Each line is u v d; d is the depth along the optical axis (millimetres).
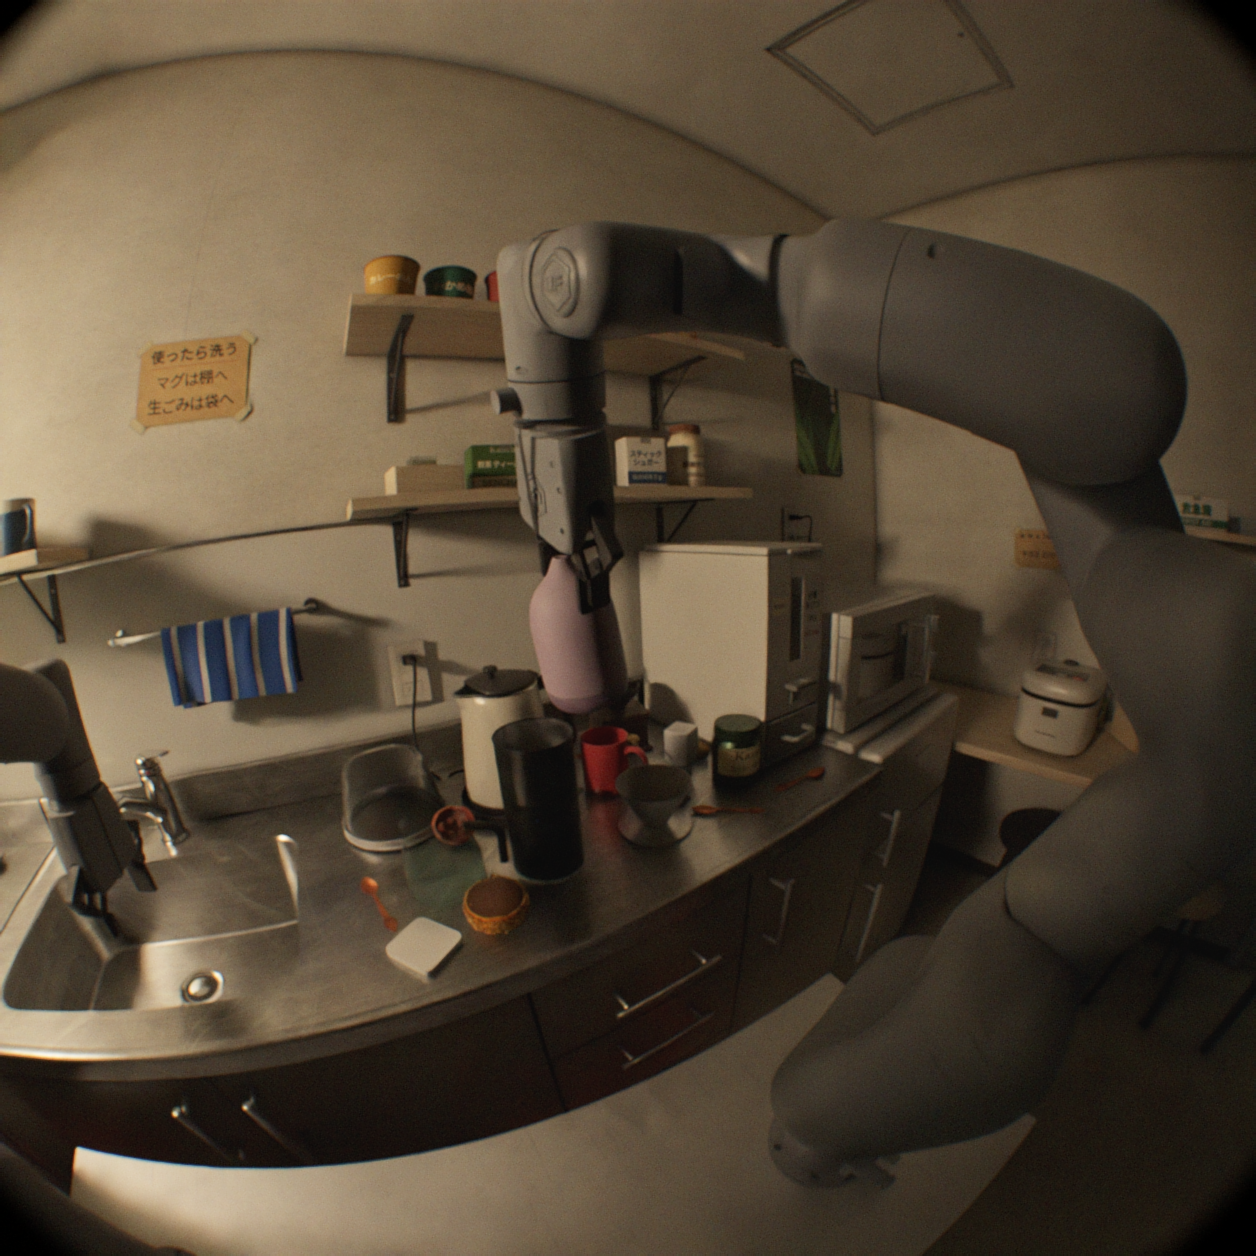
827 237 149
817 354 178
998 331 117
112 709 542
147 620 574
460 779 855
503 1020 435
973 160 820
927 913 1284
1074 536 191
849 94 707
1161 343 79
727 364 953
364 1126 342
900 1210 178
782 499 1350
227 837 604
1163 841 99
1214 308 471
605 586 429
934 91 598
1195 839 84
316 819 694
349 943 441
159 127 330
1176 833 93
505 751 543
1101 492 171
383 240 683
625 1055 563
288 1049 289
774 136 946
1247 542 513
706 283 258
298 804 734
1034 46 294
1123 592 127
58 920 327
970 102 586
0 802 374
